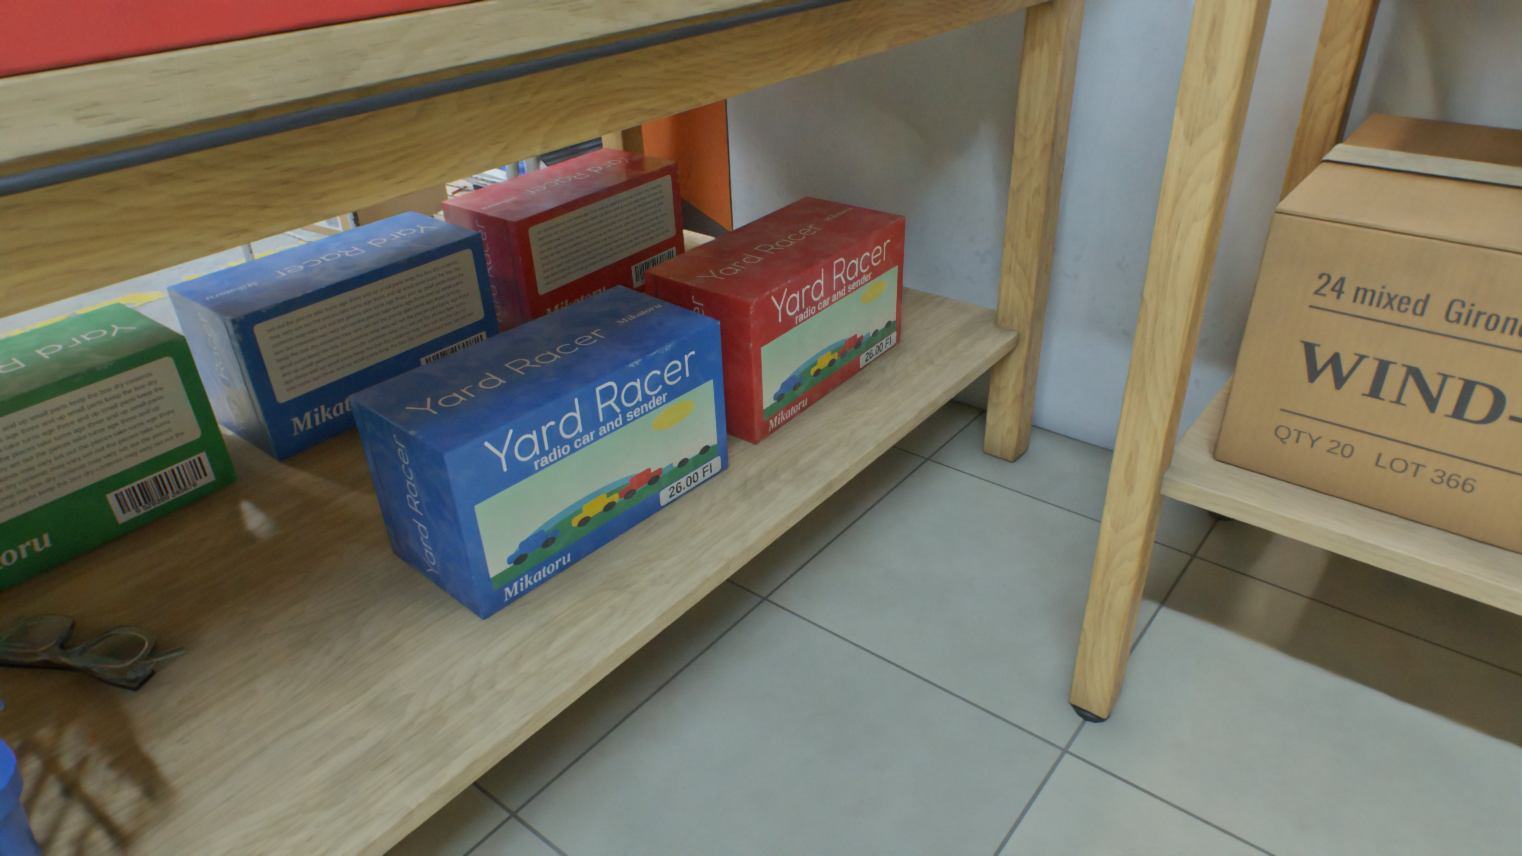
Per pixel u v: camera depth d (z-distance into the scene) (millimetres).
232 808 600
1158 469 717
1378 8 876
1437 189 666
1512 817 771
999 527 1111
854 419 978
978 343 1115
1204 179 610
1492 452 626
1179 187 621
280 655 714
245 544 830
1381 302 629
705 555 799
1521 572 627
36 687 693
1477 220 612
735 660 944
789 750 849
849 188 1319
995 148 1163
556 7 456
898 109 1222
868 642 959
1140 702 883
